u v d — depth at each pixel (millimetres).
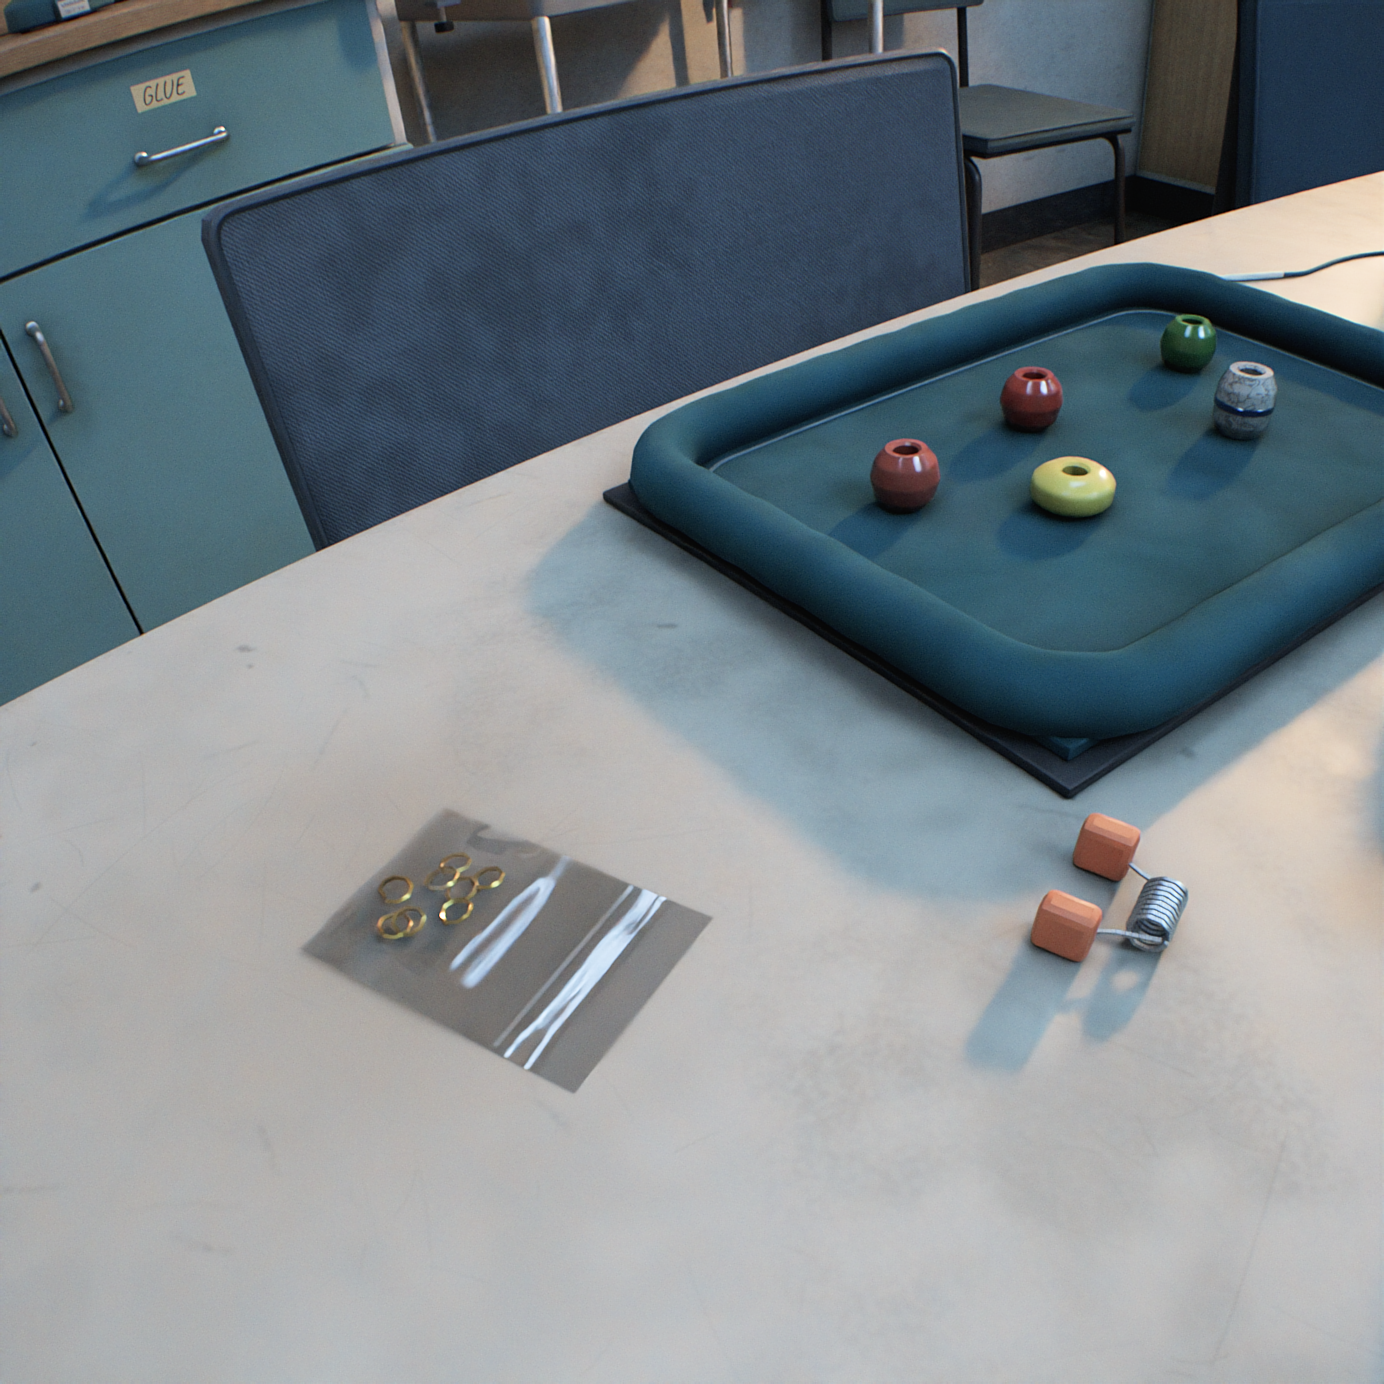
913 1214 188
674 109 465
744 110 481
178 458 1313
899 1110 202
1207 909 226
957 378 387
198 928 247
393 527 362
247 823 269
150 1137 211
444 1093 212
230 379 1295
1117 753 254
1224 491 322
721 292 527
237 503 1397
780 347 560
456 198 440
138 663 323
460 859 254
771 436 365
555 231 470
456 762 277
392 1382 176
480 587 331
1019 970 220
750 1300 180
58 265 1092
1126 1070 203
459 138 434
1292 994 210
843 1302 179
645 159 471
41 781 290
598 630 310
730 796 260
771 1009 219
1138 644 250
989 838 244
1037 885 234
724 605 313
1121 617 282
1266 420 337
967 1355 171
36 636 1325
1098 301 416
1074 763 253
